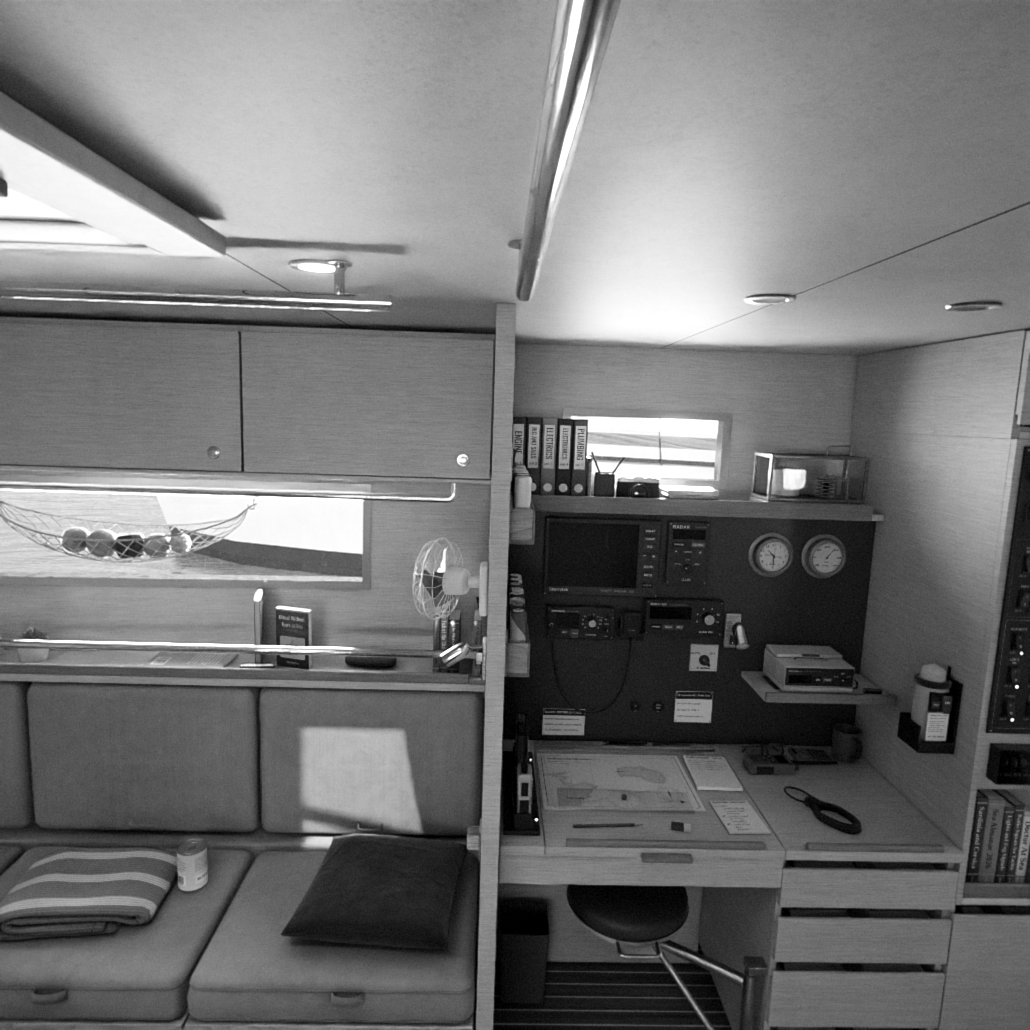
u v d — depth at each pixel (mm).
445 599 1696
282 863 2063
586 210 775
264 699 2091
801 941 1741
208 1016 1638
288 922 1736
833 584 2172
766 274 1081
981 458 1689
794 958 1748
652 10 390
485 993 1676
